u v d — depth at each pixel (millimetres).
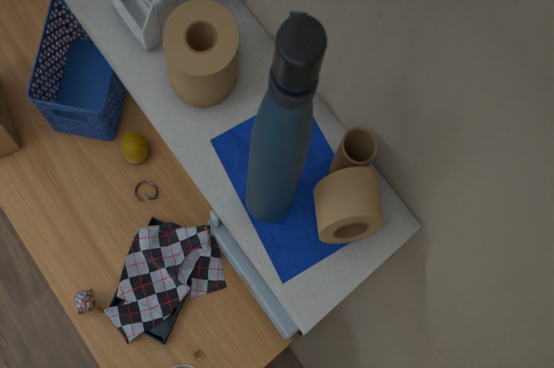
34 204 975
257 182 464
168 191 983
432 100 431
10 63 1042
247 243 551
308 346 1508
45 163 994
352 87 523
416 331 744
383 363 970
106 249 956
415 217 563
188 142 577
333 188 481
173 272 898
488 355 600
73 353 1793
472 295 554
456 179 464
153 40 593
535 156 374
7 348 1794
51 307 1828
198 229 903
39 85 937
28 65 1042
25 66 1041
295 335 924
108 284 942
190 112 585
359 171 473
